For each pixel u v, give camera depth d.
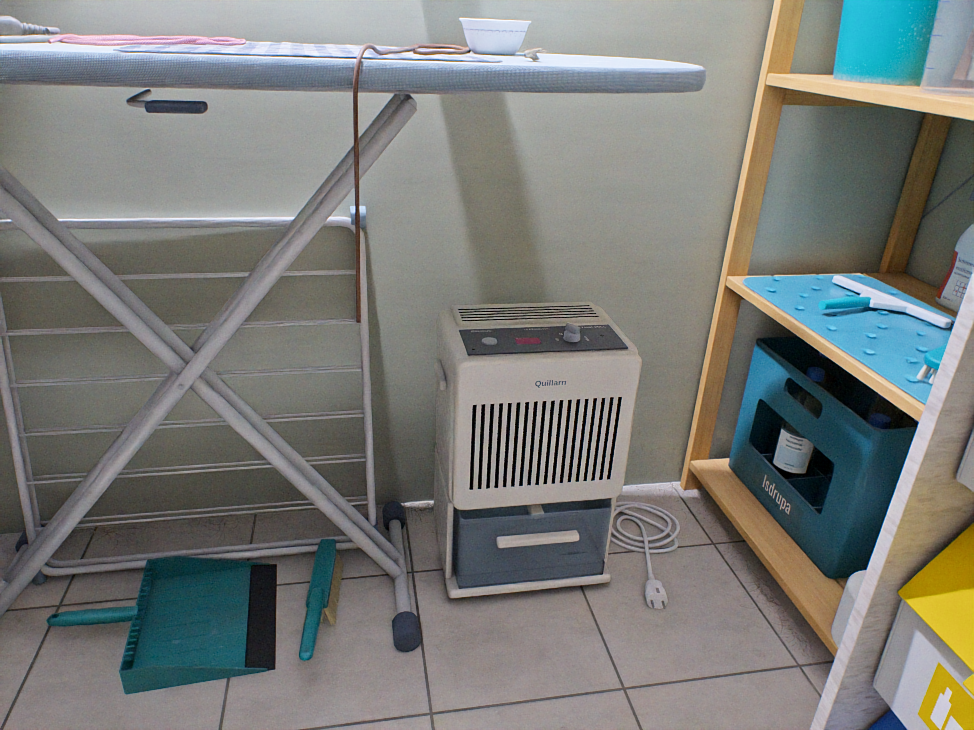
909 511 0.680
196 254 1.201
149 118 1.098
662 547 1.405
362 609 1.229
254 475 1.408
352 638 1.171
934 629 0.672
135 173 1.129
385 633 1.183
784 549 1.292
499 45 0.976
